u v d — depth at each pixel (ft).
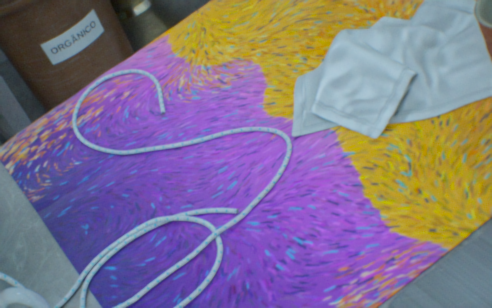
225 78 3.261
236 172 2.883
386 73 2.785
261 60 3.252
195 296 2.573
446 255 2.343
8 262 3.023
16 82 9.022
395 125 2.746
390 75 2.775
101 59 7.912
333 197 2.640
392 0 3.194
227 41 3.421
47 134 3.422
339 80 2.877
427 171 2.567
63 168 3.267
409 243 2.413
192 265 2.668
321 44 3.169
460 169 2.523
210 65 3.356
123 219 2.940
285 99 3.044
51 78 7.895
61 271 2.887
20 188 3.285
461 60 2.793
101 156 3.224
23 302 2.855
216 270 2.609
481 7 2.402
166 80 3.395
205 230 2.753
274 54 3.245
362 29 2.943
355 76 2.853
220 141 3.024
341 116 2.846
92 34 7.806
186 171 2.984
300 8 3.372
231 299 2.521
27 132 3.474
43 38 7.674
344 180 2.670
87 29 7.768
